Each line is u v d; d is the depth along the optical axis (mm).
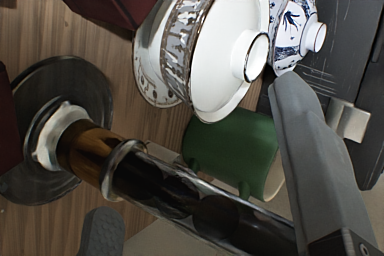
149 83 308
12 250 272
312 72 504
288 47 402
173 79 274
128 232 399
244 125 397
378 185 763
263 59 300
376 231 789
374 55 450
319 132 123
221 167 402
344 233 96
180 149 427
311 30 404
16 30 216
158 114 368
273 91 149
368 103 475
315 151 119
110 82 299
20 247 278
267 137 384
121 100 317
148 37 300
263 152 379
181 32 257
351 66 474
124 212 380
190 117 420
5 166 179
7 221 260
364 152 494
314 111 143
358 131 485
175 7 267
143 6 219
